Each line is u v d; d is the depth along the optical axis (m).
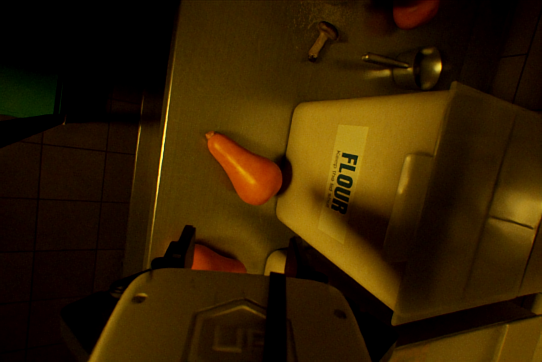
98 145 1.141
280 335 0.105
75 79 1.066
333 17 0.465
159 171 0.394
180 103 0.388
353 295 0.380
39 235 1.114
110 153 1.165
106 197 1.191
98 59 1.085
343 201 0.342
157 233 0.409
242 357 0.100
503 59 0.582
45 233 1.121
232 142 0.400
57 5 0.835
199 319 0.112
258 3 0.407
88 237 1.191
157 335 0.103
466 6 0.596
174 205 0.412
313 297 0.134
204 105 0.403
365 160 0.319
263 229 0.487
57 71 0.864
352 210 0.329
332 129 0.373
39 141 1.056
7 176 1.036
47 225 1.119
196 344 0.101
